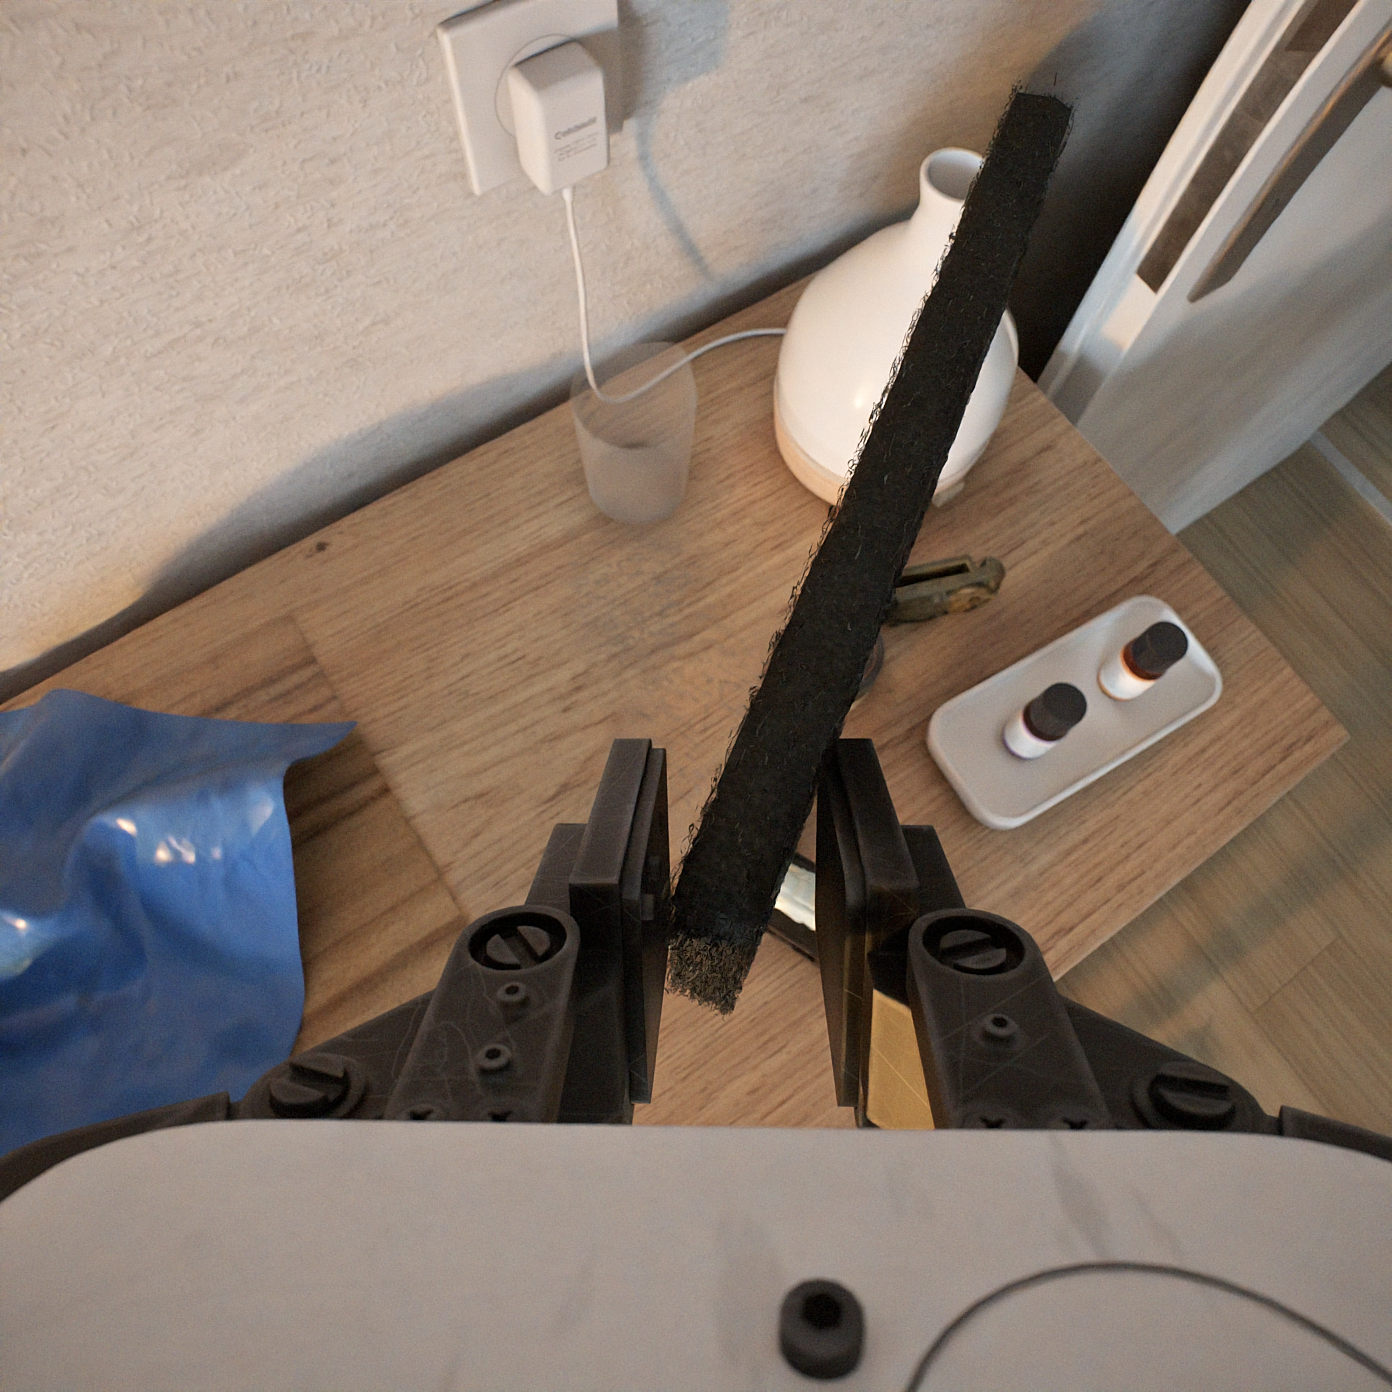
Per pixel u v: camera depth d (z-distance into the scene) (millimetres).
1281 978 1334
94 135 340
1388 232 771
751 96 511
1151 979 1328
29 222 350
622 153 493
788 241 638
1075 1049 76
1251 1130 74
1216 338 726
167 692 524
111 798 488
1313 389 1209
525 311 547
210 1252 51
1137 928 1353
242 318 439
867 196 648
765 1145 59
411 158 423
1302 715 546
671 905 116
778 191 590
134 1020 459
